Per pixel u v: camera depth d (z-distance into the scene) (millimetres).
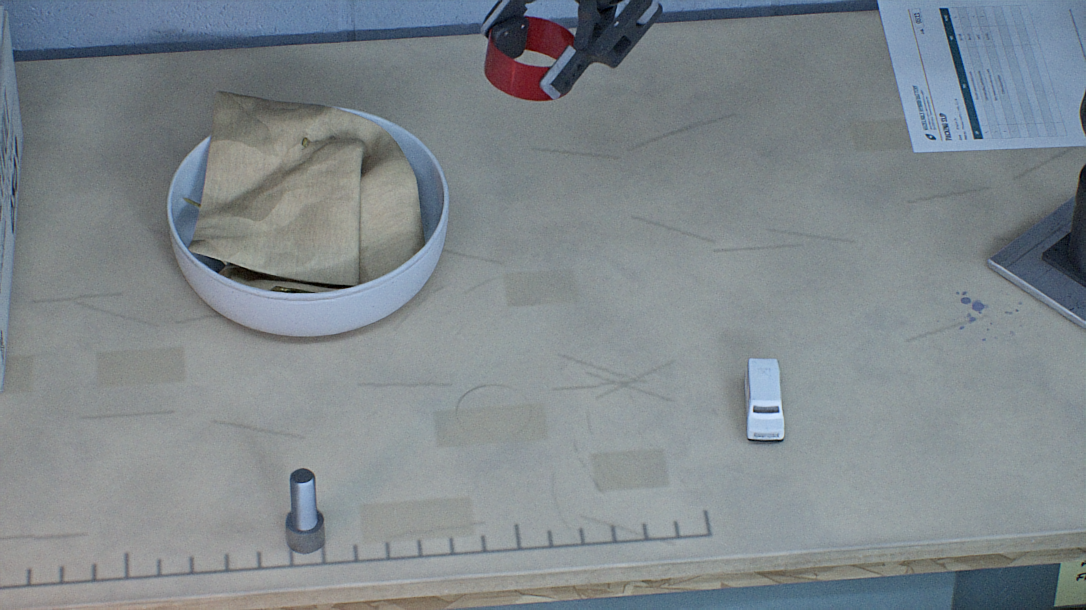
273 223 2624
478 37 2901
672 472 2490
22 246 2683
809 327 2616
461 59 2877
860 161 2774
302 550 2420
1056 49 2893
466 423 2529
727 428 2527
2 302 2574
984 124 2812
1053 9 2938
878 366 2582
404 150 2708
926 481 2485
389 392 2555
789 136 2799
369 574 2408
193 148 2680
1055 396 2557
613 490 2475
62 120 2808
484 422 2530
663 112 2822
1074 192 2745
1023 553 2462
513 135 2797
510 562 2418
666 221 2713
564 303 2635
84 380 2562
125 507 2458
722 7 2960
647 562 2421
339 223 2618
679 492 2474
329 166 2646
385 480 2481
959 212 2724
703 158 2775
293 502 2401
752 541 2436
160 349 2590
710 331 2611
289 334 2581
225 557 2420
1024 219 2718
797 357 2589
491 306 2632
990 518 2456
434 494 2471
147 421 2528
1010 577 2530
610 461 2499
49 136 2791
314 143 2679
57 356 2583
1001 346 2600
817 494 2474
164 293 2640
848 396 2555
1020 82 2857
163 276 2656
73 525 2443
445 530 2442
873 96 2841
